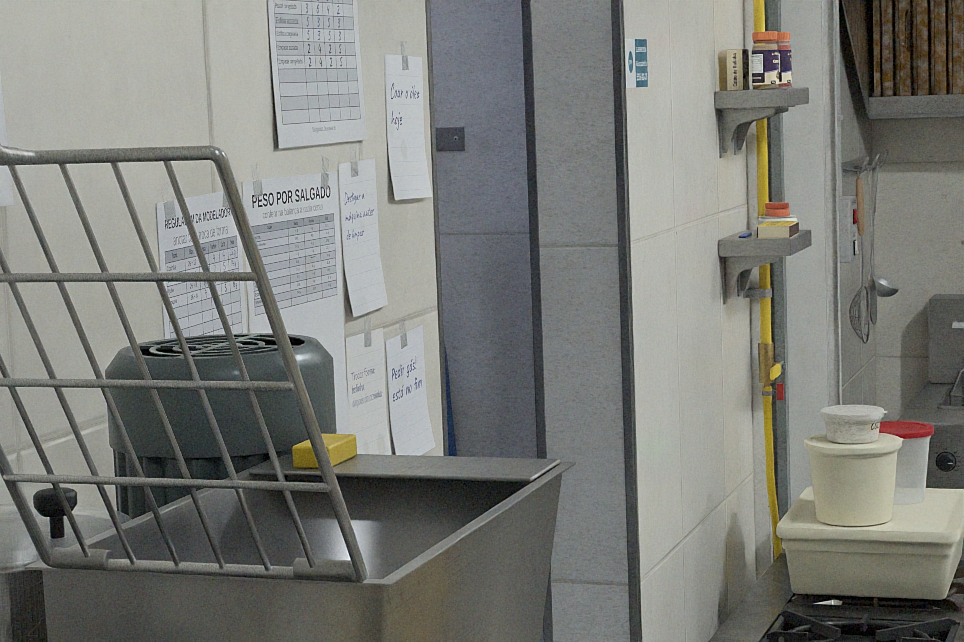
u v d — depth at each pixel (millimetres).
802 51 4604
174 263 1647
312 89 1903
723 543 3625
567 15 2979
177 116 1653
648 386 3113
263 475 1251
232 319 1748
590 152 2993
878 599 3464
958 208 5279
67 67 1490
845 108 4918
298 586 966
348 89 1984
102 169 1539
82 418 1512
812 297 4667
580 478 3062
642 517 3081
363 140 2028
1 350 1408
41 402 1457
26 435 1439
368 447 2036
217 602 981
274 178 1828
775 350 4671
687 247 3355
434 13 3319
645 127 3091
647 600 3111
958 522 3458
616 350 3018
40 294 1456
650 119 3119
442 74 3328
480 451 3389
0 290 1406
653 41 3136
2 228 1409
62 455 1485
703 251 3467
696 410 3421
